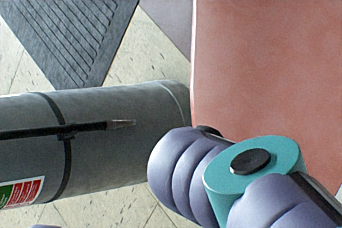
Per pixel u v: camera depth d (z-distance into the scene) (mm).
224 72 810
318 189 89
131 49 1634
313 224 80
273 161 96
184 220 1559
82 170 1301
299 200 86
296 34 754
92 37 1722
